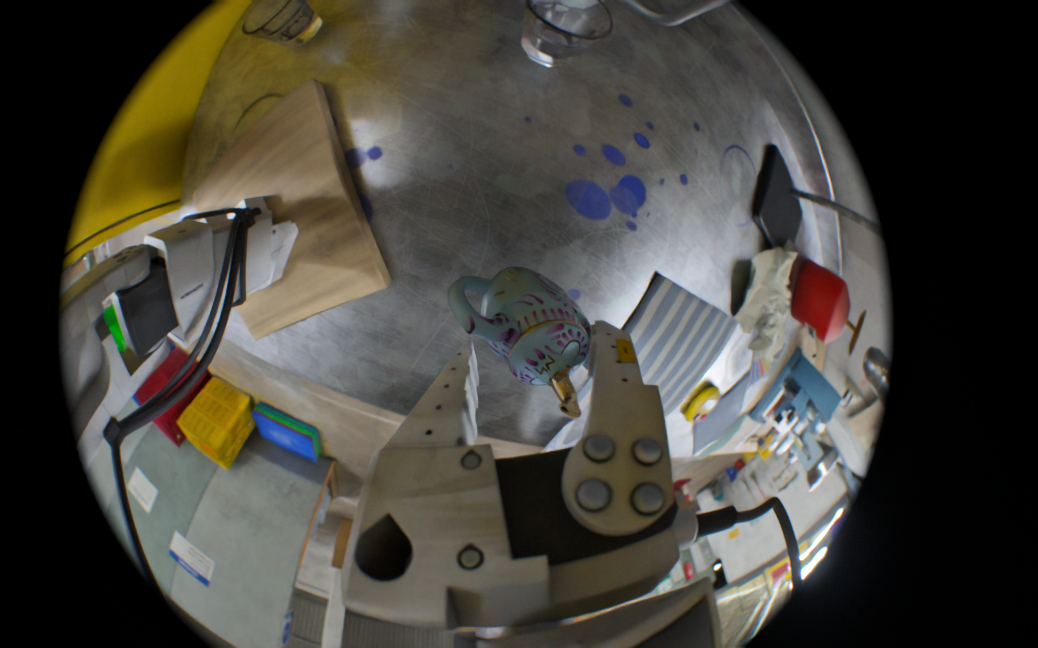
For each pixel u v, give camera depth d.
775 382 0.370
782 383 0.347
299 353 0.221
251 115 0.099
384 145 0.134
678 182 0.139
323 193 0.133
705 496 3.826
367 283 0.168
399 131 0.130
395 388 0.242
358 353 0.220
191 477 0.854
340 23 0.069
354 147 0.133
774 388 0.369
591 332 0.097
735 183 0.127
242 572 0.580
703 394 0.260
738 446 0.578
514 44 0.095
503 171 0.146
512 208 0.159
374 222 0.162
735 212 0.142
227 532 0.762
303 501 1.402
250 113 0.098
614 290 0.190
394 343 0.214
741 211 0.140
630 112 0.116
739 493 2.859
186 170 0.103
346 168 0.136
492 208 0.159
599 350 0.082
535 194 0.154
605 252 0.174
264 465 1.442
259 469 1.384
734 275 0.176
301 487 1.493
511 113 0.125
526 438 0.289
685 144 0.120
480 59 0.103
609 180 0.146
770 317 0.158
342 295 0.172
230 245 0.074
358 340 0.213
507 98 0.119
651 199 0.150
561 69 0.104
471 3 0.072
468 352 0.099
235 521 0.887
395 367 0.228
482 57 0.102
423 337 0.211
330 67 0.094
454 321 0.204
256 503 1.135
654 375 0.236
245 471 1.282
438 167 0.144
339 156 0.127
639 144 0.128
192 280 0.060
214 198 0.118
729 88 0.070
